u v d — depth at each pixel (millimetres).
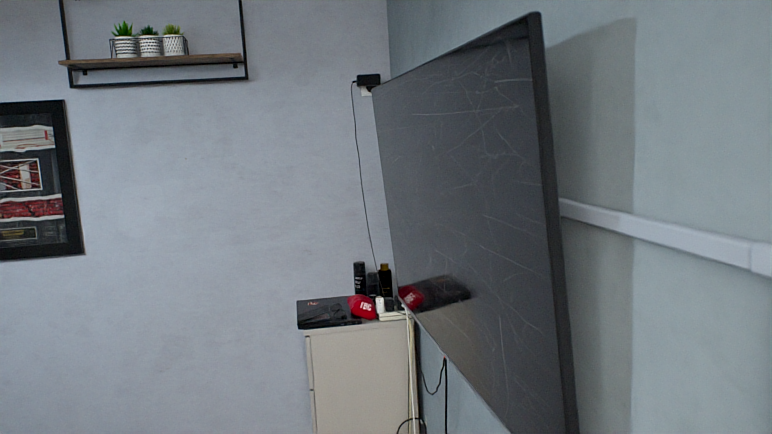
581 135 919
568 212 947
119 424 2586
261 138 2519
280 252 2589
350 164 2583
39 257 2458
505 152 925
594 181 891
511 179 918
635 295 805
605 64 834
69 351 2520
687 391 710
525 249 908
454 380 1853
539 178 820
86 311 2509
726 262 606
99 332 2527
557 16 968
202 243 2540
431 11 1777
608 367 893
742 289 608
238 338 2610
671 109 698
